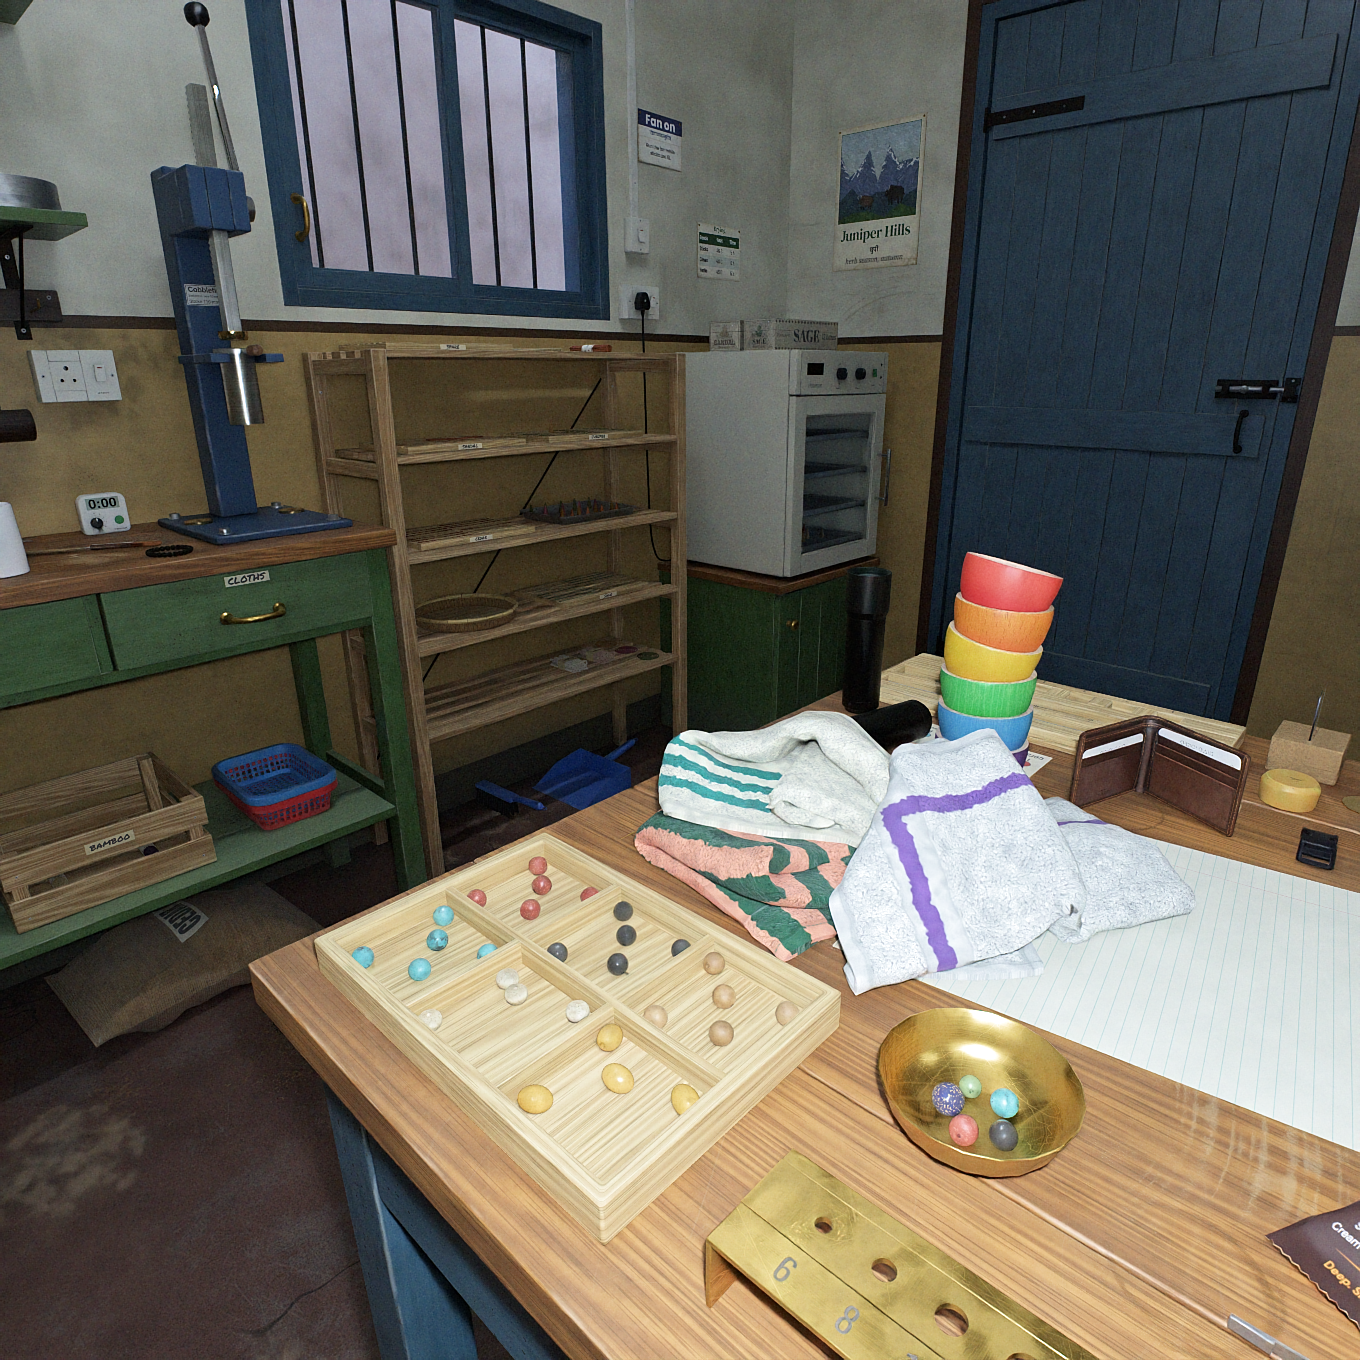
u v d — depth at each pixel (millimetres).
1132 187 2119
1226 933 496
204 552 1343
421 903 501
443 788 2289
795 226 2770
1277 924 503
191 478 1671
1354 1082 388
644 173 2310
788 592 2438
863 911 471
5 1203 1193
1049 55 2166
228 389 1437
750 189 2619
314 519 1555
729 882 500
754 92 2538
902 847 487
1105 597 2420
